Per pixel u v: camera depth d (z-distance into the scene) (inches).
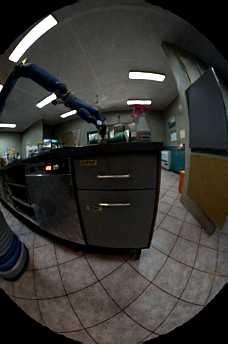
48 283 12.19
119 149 16.93
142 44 35.33
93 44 36.97
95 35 27.46
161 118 184.13
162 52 37.47
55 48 27.62
